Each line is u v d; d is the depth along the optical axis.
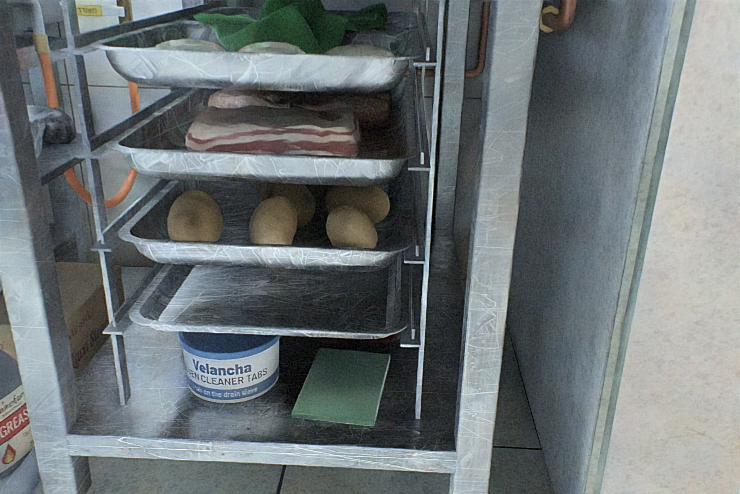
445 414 0.835
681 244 0.603
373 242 0.765
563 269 0.915
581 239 0.832
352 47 0.770
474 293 0.692
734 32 0.534
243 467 0.961
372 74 0.662
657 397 0.665
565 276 0.903
